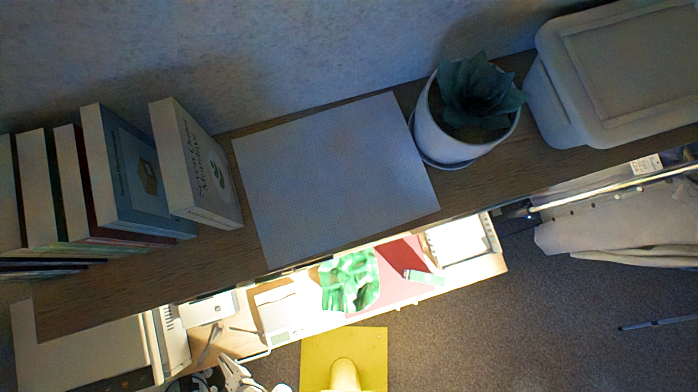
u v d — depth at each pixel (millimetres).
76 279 505
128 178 367
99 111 351
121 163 362
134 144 403
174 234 460
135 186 377
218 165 475
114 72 355
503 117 418
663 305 2073
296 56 423
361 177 543
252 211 528
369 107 569
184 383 1944
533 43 583
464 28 474
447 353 1998
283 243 520
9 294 1133
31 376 1016
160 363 1076
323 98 552
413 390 1954
